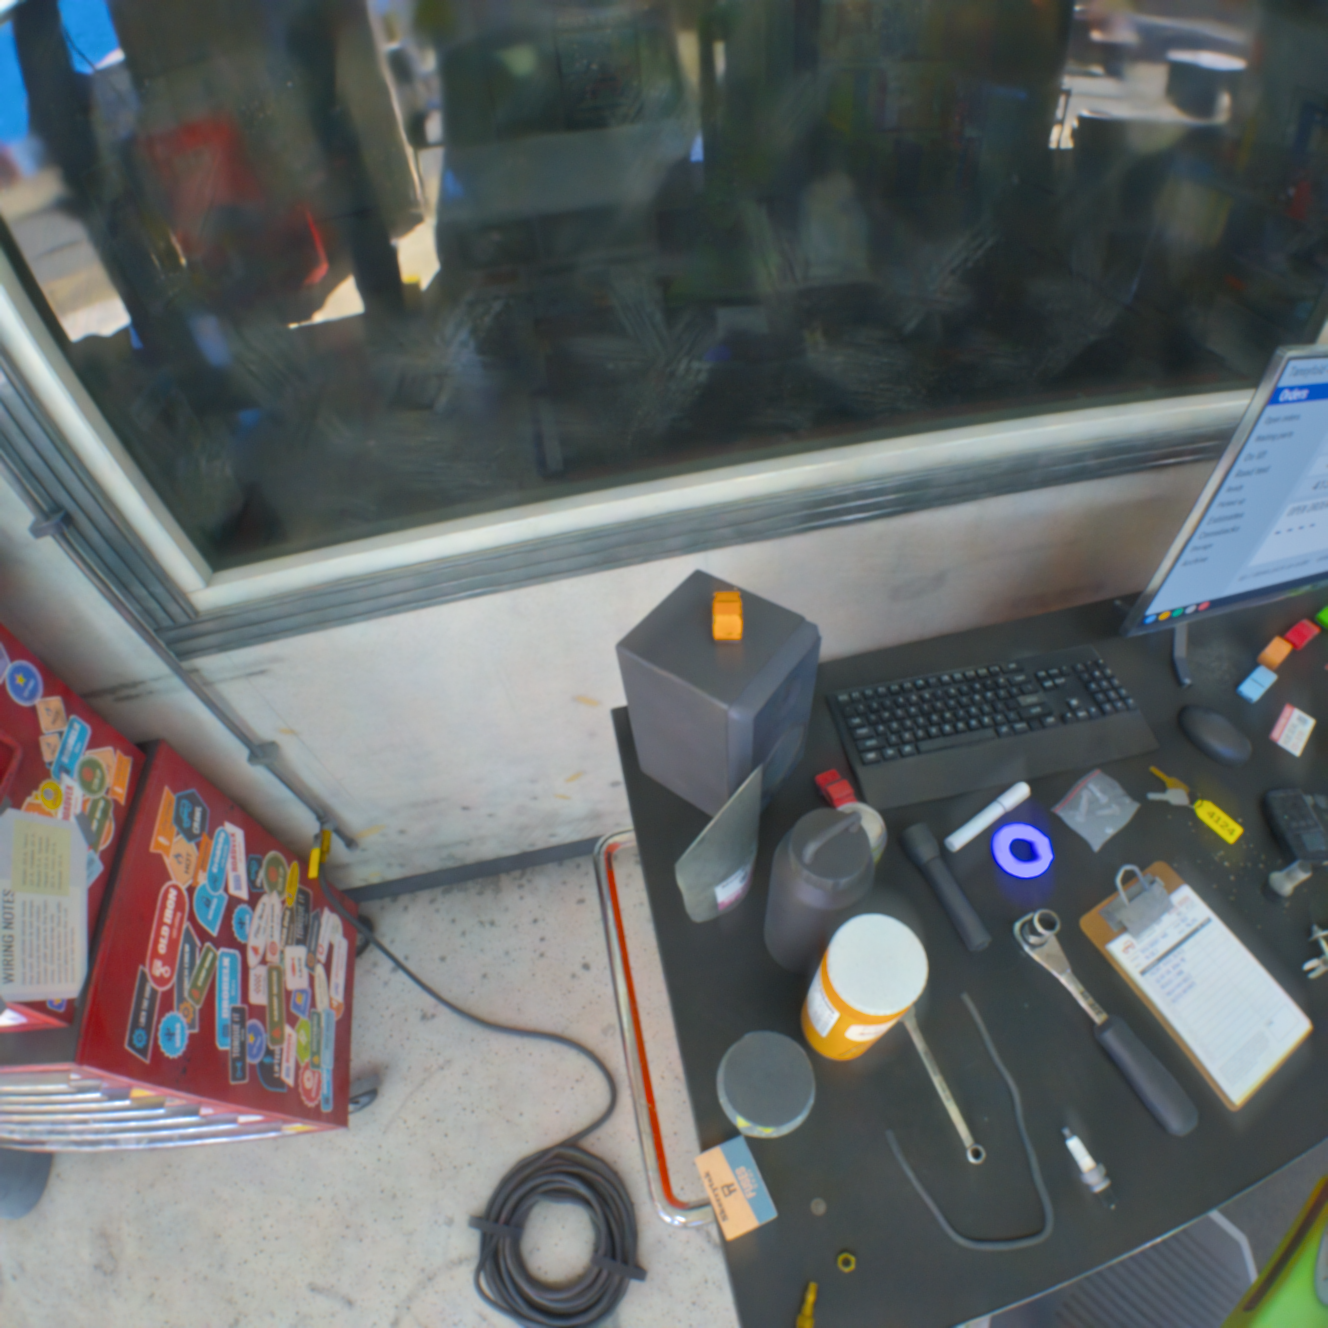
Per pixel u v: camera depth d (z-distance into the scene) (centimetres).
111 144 163.2
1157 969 63.9
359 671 118.8
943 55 310.2
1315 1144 50.4
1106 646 94.4
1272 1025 58.2
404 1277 126.2
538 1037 159.3
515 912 182.8
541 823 174.1
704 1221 63.0
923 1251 51.1
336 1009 144.2
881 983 45.9
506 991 168.5
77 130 145.8
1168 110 264.7
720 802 76.2
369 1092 146.0
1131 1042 57.9
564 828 178.7
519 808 166.1
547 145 337.9
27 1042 73.1
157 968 93.1
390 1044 160.8
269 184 289.7
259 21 261.7
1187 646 93.0
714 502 109.1
